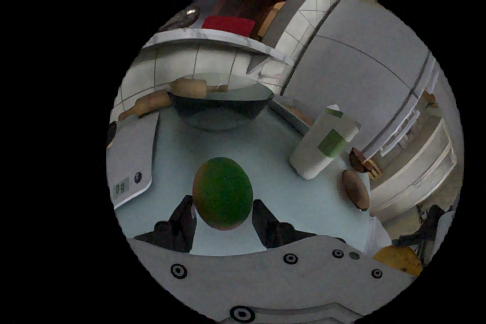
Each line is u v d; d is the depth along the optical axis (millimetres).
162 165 88
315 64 413
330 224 157
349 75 342
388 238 339
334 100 445
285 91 594
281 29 256
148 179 53
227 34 110
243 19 113
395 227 808
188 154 127
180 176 101
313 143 162
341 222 168
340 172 290
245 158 180
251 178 159
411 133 766
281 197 160
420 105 492
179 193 87
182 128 148
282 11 177
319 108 511
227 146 178
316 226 146
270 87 541
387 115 302
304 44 382
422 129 569
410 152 739
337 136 134
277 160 212
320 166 172
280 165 206
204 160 138
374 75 265
